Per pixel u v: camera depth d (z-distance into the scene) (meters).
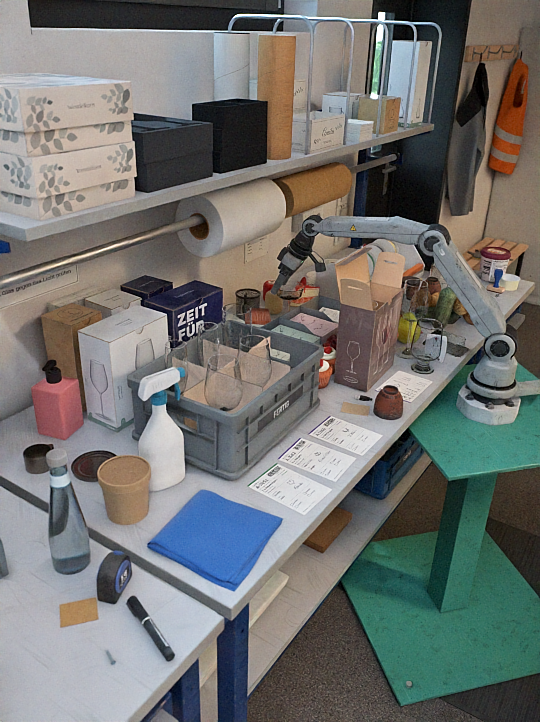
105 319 1.549
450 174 3.788
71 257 1.395
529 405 1.937
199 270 2.114
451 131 3.650
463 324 2.180
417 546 2.493
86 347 1.493
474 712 1.906
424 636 2.124
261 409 1.407
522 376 2.099
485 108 3.611
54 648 1.016
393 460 2.268
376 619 2.180
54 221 1.161
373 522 2.217
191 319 1.682
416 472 2.473
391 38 3.438
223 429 1.348
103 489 1.242
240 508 1.314
